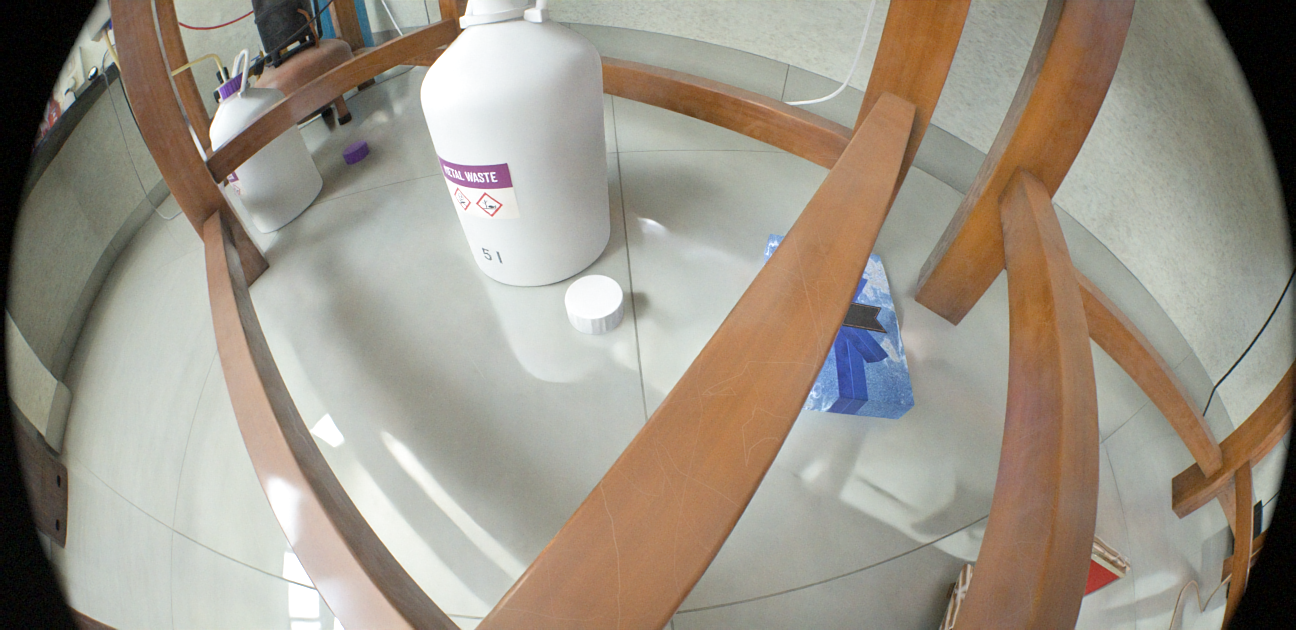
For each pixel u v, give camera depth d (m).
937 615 0.232
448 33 0.531
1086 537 0.075
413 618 0.131
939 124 0.561
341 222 0.510
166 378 0.319
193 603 0.157
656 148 0.606
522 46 0.249
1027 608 0.070
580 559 0.087
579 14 0.824
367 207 0.529
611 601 0.082
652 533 0.092
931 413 0.348
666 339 0.394
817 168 0.597
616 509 0.095
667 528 0.093
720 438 0.107
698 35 0.724
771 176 0.571
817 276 0.143
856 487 0.308
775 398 0.114
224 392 0.325
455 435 0.328
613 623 0.078
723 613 0.252
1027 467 0.117
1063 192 0.450
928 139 0.589
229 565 0.208
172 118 0.187
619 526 0.093
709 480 0.100
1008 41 0.358
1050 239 0.180
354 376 0.356
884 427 0.341
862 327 0.367
